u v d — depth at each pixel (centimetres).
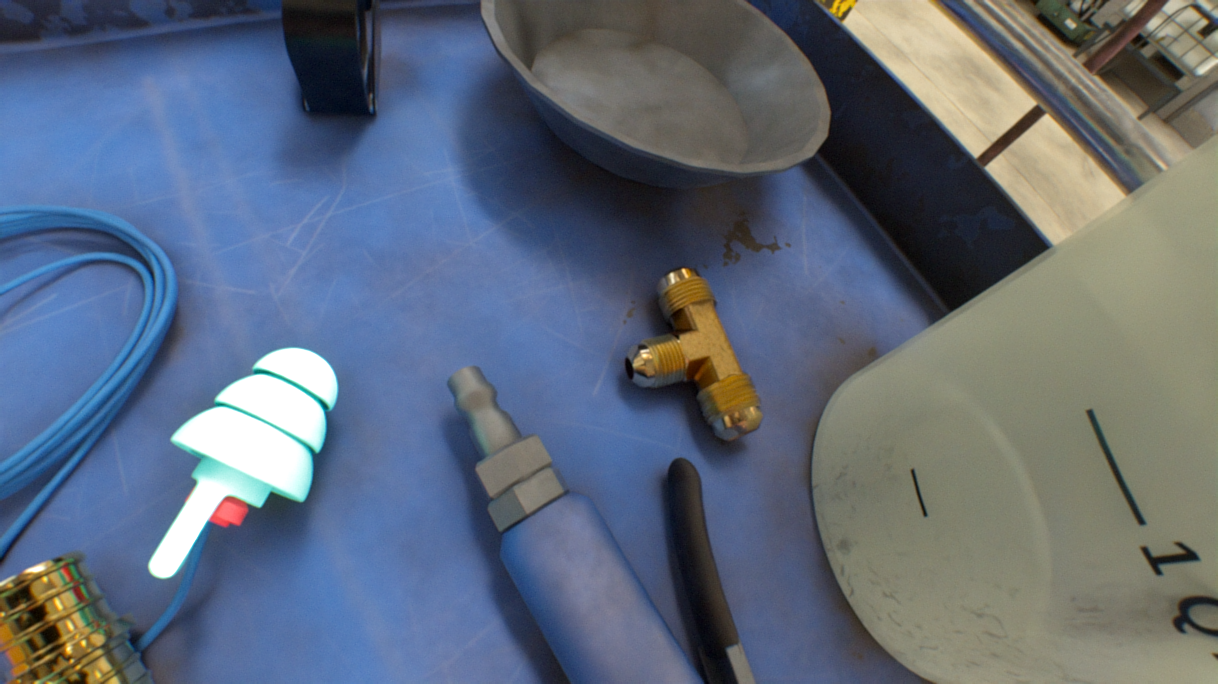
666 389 16.2
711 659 12.3
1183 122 478.1
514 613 11.7
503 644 11.3
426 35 21.0
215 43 17.2
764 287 19.9
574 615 10.1
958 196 21.0
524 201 18.1
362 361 13.5
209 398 11.7
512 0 18.3
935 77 266.1
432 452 12.9
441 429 13.3
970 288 21.9
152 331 11.0
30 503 9.1
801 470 16.3
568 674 10.2
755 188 22.9
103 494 9.9
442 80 19.9
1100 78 457.8
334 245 14.9
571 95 19.7
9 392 10.0
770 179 23.6
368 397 13.1
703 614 12.1
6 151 12.6
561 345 15.7
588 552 10.7
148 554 9.7
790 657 13.2
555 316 16.2
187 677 8.9
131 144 14.1
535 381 14.9
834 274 21.7
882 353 20.3
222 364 12.2
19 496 9.2
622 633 10.0
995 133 256.2
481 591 11.7
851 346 19.9
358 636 10.4
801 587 14.3
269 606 10.1
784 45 22.2
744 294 19.3
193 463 10.9
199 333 12.3
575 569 10.4
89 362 11.0
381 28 20.4
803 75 21.4
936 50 292.4
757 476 15.7
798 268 21.1
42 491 9.3
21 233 11.7
